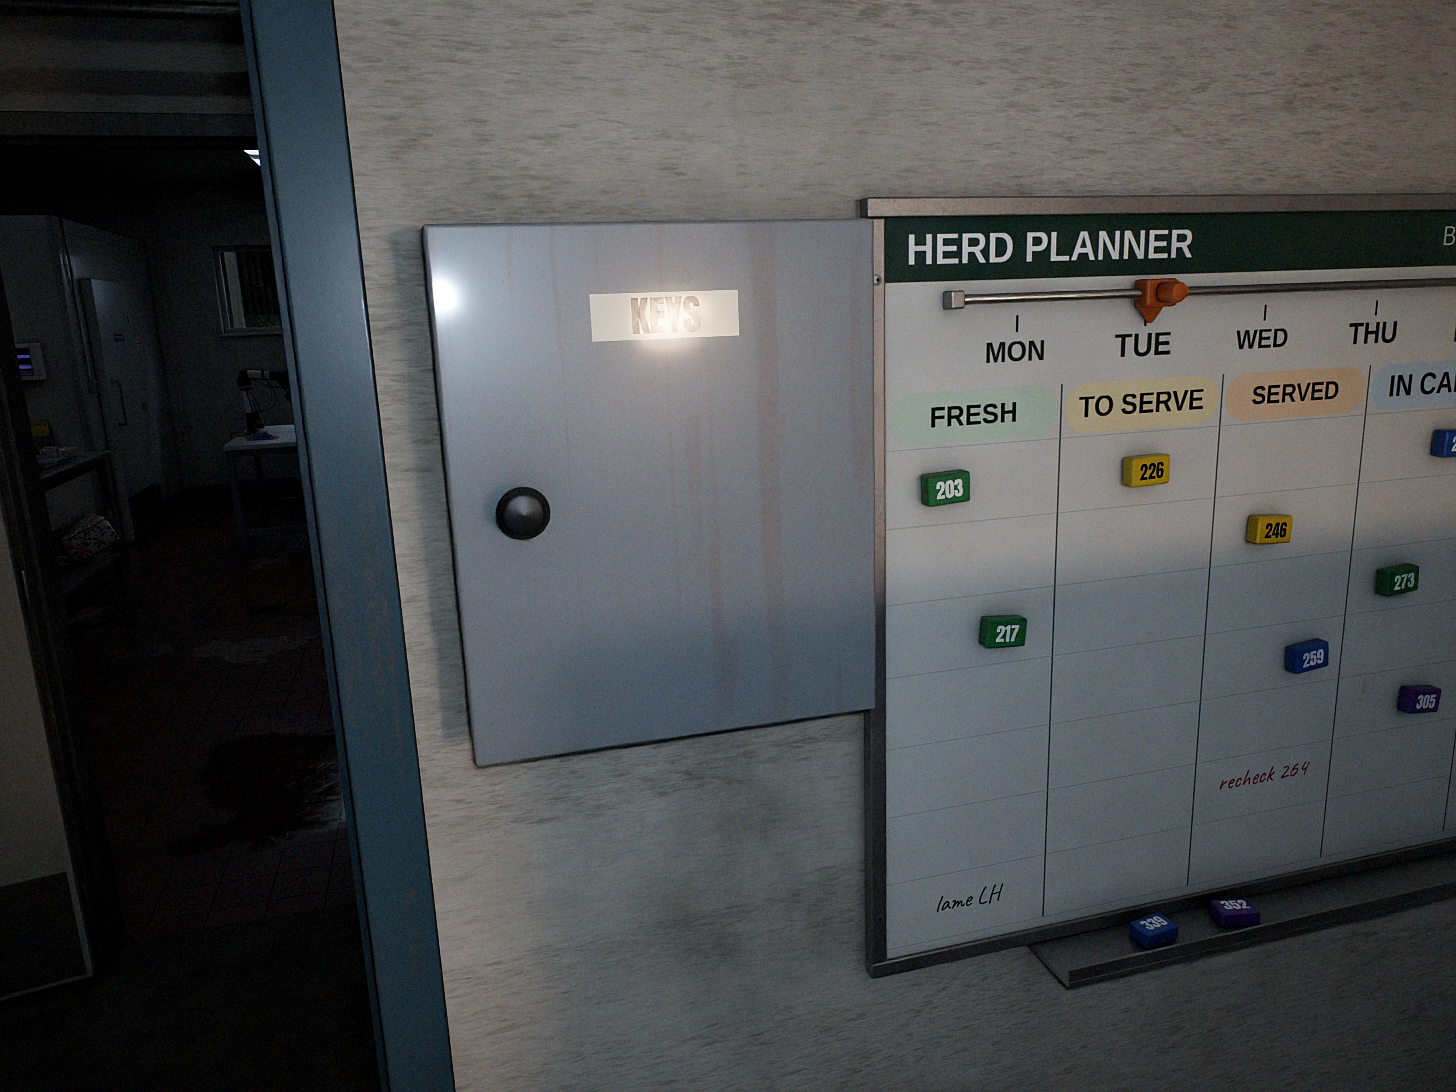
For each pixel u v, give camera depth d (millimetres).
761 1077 931
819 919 913
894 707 874
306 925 2855
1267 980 1083
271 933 2823
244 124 2400
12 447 2446
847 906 918
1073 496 880
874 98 775
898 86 779
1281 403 919
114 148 2491
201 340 9776
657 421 703
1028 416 852
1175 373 882
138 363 8609
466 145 705
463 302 653
